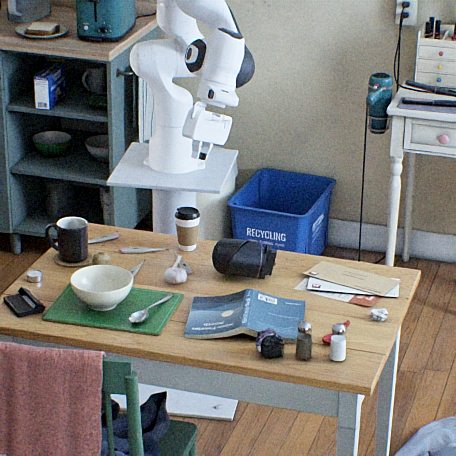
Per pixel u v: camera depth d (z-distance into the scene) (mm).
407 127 4589
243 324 3071
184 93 3943
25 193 5205
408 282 3378
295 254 3512
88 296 3130
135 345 3049
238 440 4061
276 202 5325
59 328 3113
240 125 5268
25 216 5236
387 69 5009
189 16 3787
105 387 2730
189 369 3069
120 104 4885
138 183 3925
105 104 4895
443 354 4574
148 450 3082
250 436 4082
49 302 3230
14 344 2737
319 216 5094
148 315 3169
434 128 4572
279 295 3295
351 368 2979
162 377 3099
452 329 4739
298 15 5019
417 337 4679
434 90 4563
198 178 3972
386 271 3432
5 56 4870
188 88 5265
